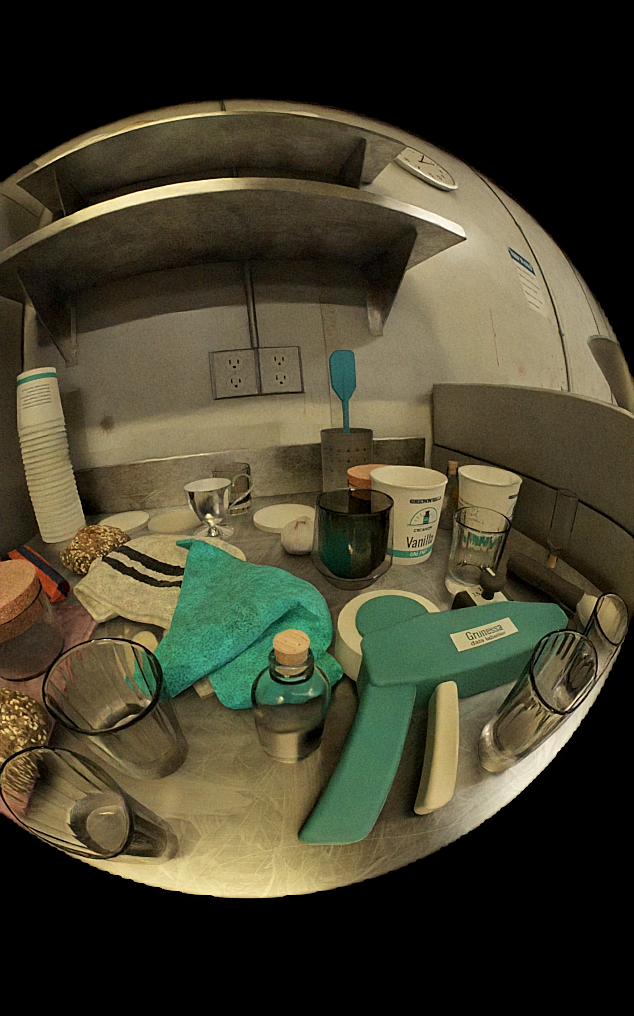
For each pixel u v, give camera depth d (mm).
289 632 122
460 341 568
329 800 79
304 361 576
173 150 269
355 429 558
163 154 278
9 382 469
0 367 428
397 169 362
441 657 146
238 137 245
